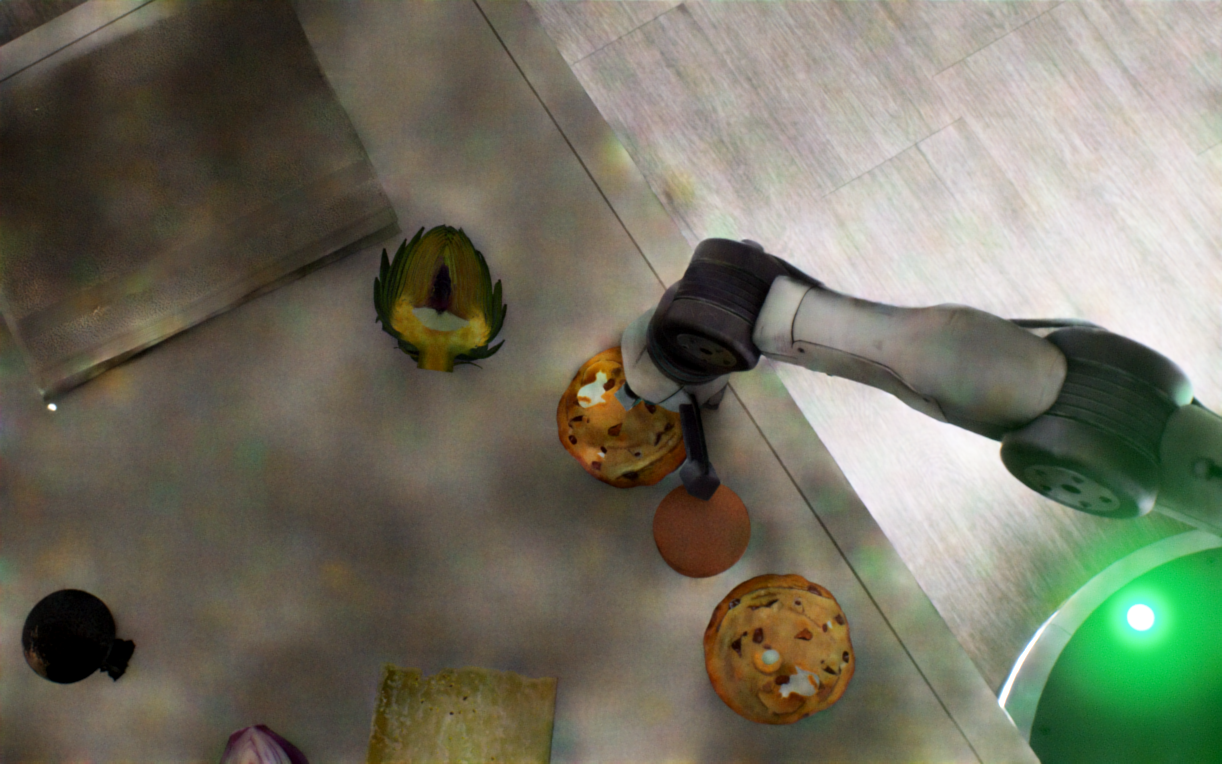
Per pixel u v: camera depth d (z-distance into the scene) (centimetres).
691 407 149.5
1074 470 125.6
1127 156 251.3
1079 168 251.1
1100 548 235.4
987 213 249.6
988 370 126.7
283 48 179.5
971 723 159.2
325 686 162.0
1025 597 233.9
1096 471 124.5
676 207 251.6
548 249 173.5
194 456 168.6
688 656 161.4
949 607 233.8
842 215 250.3
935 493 238.3
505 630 162.7
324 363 170.9
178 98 178.5
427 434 168.4
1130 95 254.0
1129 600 209.4
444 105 178.4
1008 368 126.8
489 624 162.9
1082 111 253.6
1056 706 206.1
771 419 167.9
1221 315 244.1
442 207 175.1
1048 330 244.3
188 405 170.1
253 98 178.2
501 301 166.8
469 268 166.8
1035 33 257.4
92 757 160.8
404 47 180.5
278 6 180.4
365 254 174.0
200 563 165.6
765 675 158.7
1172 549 211.0
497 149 176.8
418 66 179.8
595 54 259.0
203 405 170.1
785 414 168.4
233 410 169.8
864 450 240.3
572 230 174.0
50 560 166.2
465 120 177.8
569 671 161.4
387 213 174.0
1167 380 126.6
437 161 176.6
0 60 182.1
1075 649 207.9
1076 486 127.5
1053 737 205.2
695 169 253.1
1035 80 255.2
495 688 160.7
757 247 139.0
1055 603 233.5
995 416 127.5
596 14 260.9
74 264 173.7
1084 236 248.1
